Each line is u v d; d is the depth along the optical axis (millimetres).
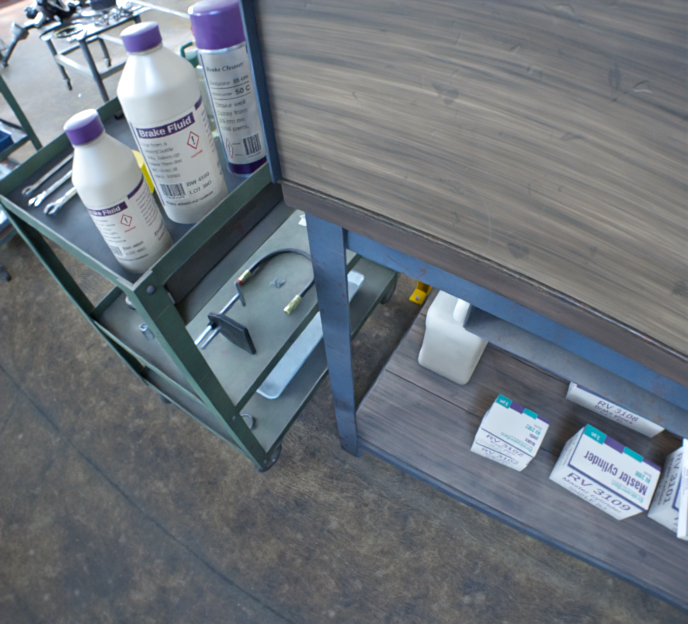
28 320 1488
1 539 1028
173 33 3170
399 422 1070
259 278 985
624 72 204
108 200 402
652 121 214
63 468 1161
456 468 997
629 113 220
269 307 939
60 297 1546
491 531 1045
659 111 208
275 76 356
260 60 349
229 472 1164
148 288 465
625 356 376
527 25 217
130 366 1071
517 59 238
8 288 1591
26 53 3382
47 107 2571
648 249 279
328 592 978
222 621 933
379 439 1047
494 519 1063
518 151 289
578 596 921
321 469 1166
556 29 209
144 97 388
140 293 459
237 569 1012
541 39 219
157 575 996
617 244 294
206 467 1173
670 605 880
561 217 308
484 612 925
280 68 346
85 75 2174
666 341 325
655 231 265
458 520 1069
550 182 292
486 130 292
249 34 321
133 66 377
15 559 998
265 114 391
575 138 255
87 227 553
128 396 1302
